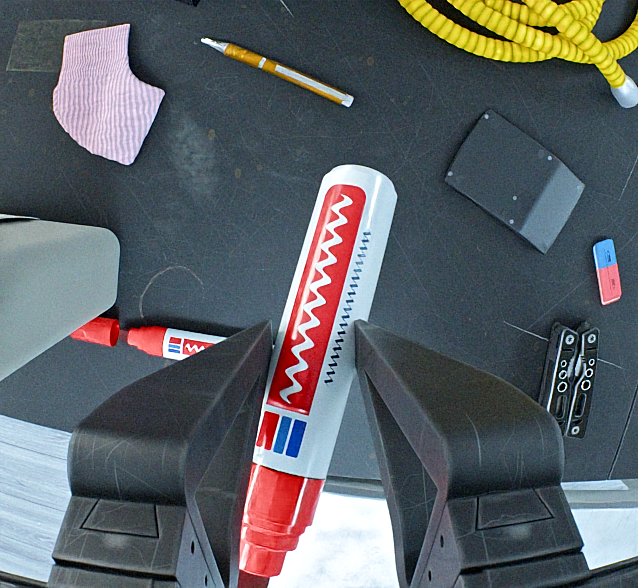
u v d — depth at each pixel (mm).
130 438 71
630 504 444
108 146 368
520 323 414
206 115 383
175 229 399
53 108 379
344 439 431
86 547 61
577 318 414
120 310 410
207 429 81
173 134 386
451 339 416
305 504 128
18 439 1233
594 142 387
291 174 392
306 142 388
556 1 364
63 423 429
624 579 55
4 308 227
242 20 370
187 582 64
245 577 128
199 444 76
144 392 88
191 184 393
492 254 404
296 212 397
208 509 100
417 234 401
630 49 353
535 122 384
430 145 389
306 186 394
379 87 380
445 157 390
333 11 369
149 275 405
